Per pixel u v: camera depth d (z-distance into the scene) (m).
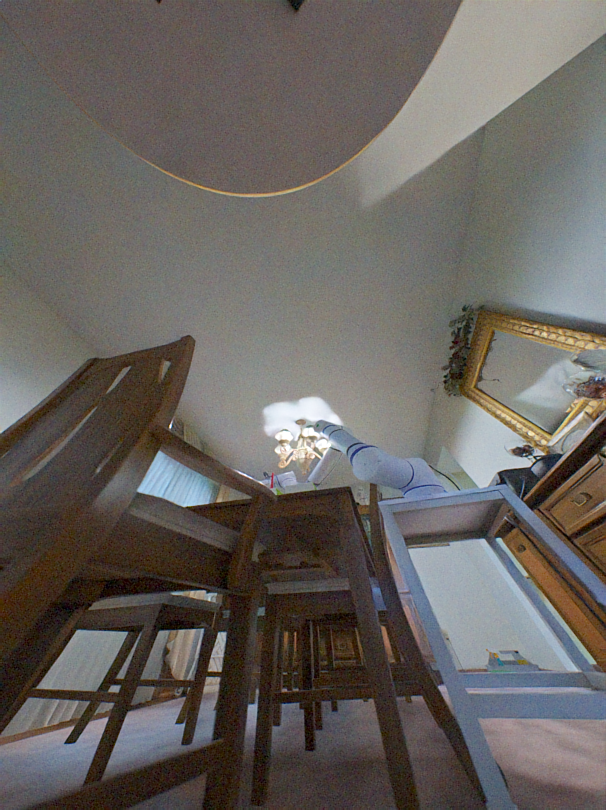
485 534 0.912
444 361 2.264
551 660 1.831
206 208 1.474
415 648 0.694
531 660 2.084
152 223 1.518
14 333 1.591
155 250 1.621
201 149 0.504
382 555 0.923
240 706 0.365
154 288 1.790
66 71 0.432
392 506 0.737
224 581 0.438
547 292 1.171
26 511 0.317
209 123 0.479
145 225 1.524
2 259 1.629
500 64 1.134
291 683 1.573
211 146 0.501
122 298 1.834
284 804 0.533
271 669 0.710
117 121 0.474
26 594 0.215
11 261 1.642
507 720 1.022
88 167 1.336
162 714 1.343
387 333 2.103
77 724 0.986
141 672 0.817
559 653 1.758
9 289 1.625
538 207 1.114
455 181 1.419
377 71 0.441
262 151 0.508
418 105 1.214
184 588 0.538
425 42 0.421
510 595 2.161
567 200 0.997
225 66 0.433
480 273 1.559
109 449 0.414
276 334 2.080
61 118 1.212
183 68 0.433
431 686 0.630
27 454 0.458
